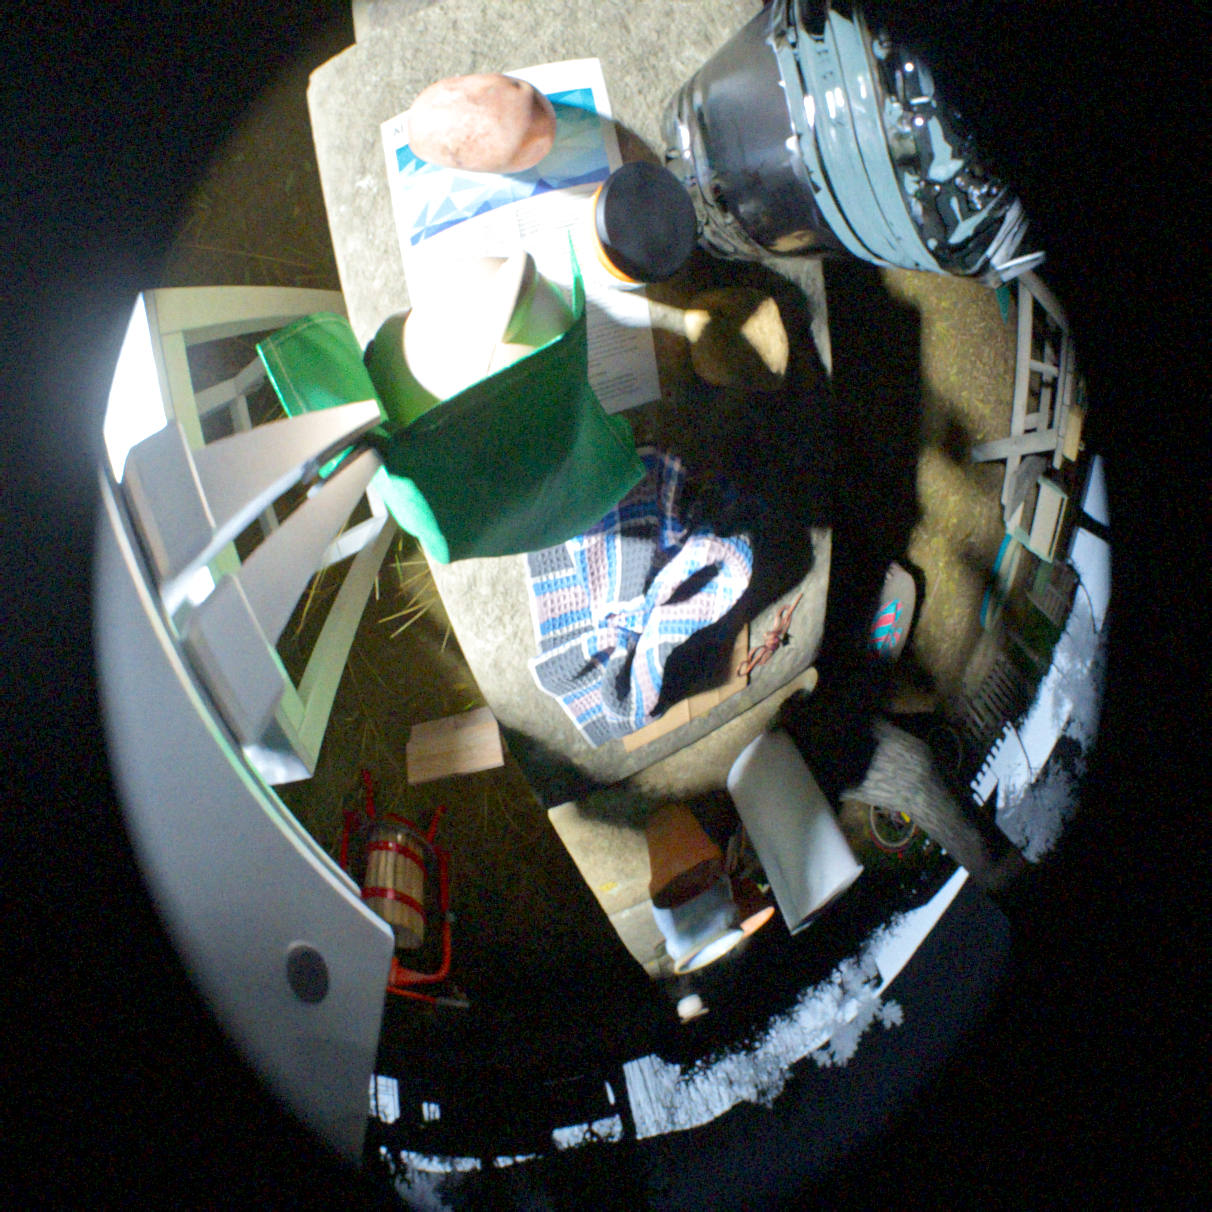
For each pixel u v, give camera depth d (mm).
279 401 661
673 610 337
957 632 2475
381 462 88
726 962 1317
